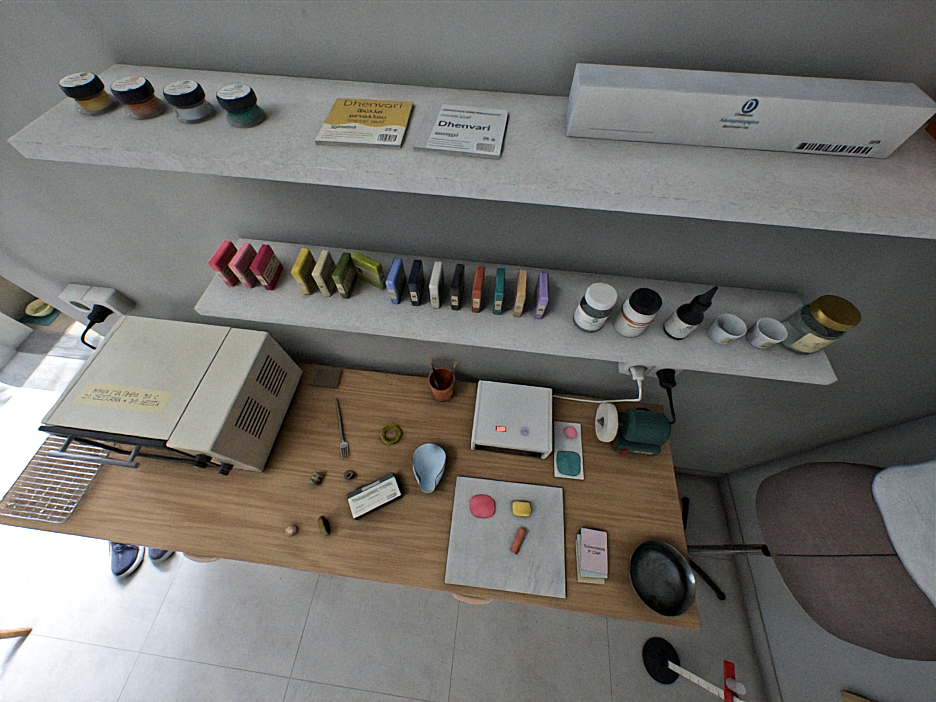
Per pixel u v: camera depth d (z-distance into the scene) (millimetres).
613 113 326
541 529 821
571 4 326
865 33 318
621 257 581
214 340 819
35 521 829
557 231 551
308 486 875
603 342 545
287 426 952
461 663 1315
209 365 787
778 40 330
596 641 1352
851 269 544
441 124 350
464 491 861
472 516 833
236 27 374
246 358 796
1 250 786
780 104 306
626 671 1308
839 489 714
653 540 778
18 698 1254
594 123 335
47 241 737
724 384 902
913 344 677
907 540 597
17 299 2058
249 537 817
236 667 1302
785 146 334
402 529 828
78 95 343
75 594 1409
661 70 325
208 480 879
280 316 563
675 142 342
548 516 835
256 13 361
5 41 414
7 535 1511
